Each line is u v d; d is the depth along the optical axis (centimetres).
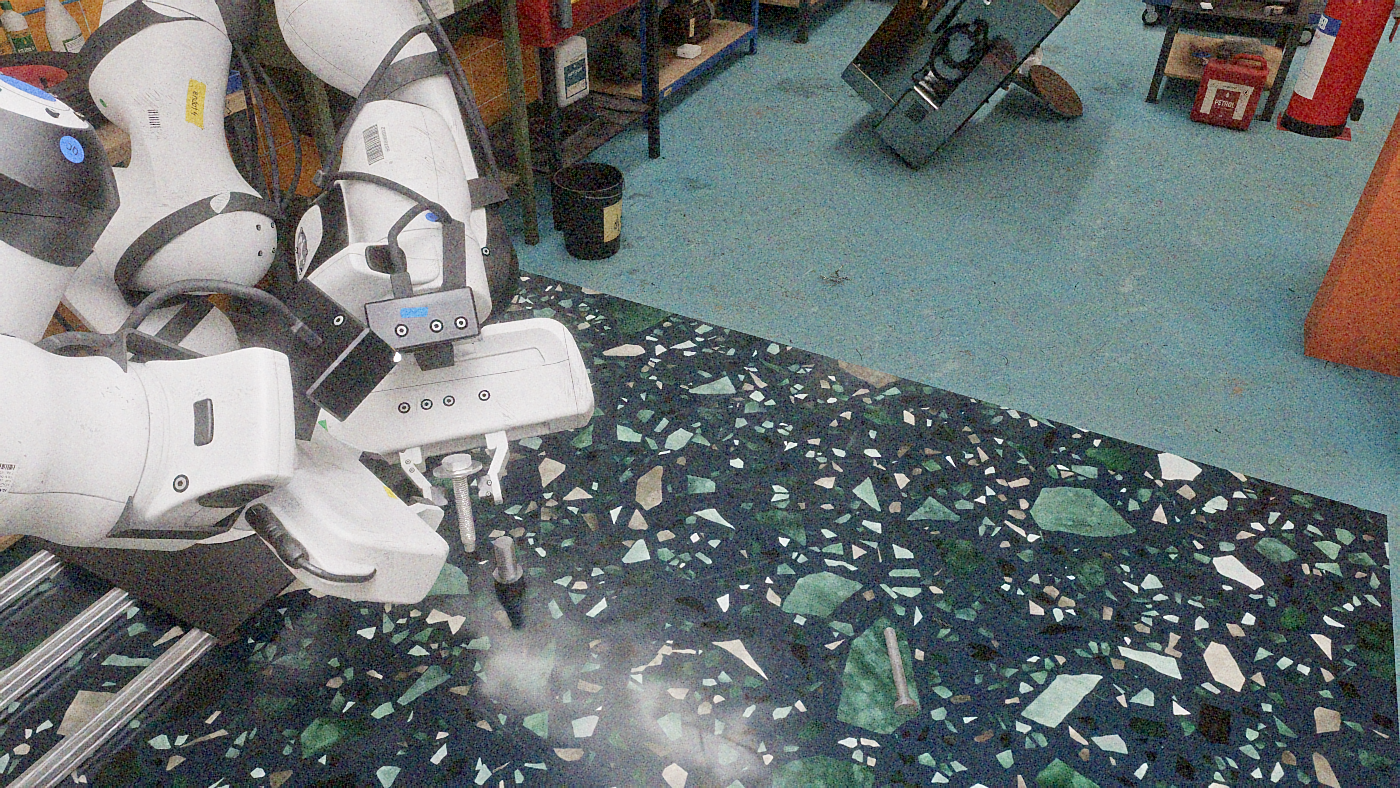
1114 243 348.0
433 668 96.4
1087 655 98.4
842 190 379.9
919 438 125.2
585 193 317.3
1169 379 283.3
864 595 104.4
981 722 92.2
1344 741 90.9
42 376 40.9
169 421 45.0
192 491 44.2
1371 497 244.5
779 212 364.6
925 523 113.1
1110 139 422.0
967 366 287.5
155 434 44.3
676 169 393.7
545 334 70.3
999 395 276.5
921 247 344.3
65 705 92.7
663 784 86.9
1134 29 544.9
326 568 46.7
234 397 44.8
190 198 85.9
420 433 67.2
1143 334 301.8
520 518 113.1
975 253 341.3
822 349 293.7
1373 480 249.5
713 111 443.1
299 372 50.2
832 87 468.7
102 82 87.7
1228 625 101.6
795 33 533.7
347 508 51.3
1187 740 90.9
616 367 136.9
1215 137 424.8
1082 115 443.5
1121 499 116.6
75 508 42.6
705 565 107.6
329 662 96.9
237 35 94.5
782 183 384.4
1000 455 122.7
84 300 90.3
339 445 58.5
